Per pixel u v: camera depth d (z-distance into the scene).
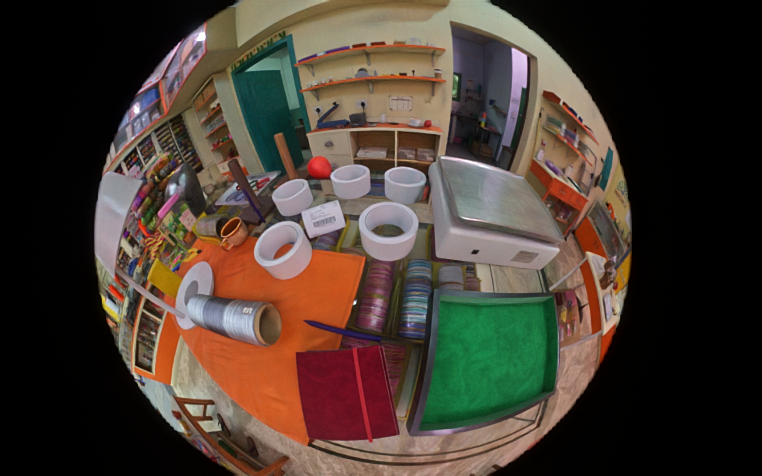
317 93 1.152
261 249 0.254
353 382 0.122
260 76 1.239
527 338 0.130
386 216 0.307
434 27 0.381
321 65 0.897
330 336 0.195
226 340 0.180
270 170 2.162
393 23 0.445
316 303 0.229
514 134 1.850
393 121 1.273
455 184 0.234
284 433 0.086
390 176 0.374
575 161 0.535
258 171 2.081
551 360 0.075
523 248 0.169
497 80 1.426
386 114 1.243
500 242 0.178
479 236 0.185
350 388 0.118
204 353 0.152
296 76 0.987
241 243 0.320
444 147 1.338
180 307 0.194
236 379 0.136
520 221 0.169
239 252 0.312
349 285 0.245
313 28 0.516
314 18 0.400
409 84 0.948
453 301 0.200
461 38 1.150
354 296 0.232
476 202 0.201
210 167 1.969
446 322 0.185
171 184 0.311
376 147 1.514
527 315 0.154
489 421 0.057
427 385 0.119
